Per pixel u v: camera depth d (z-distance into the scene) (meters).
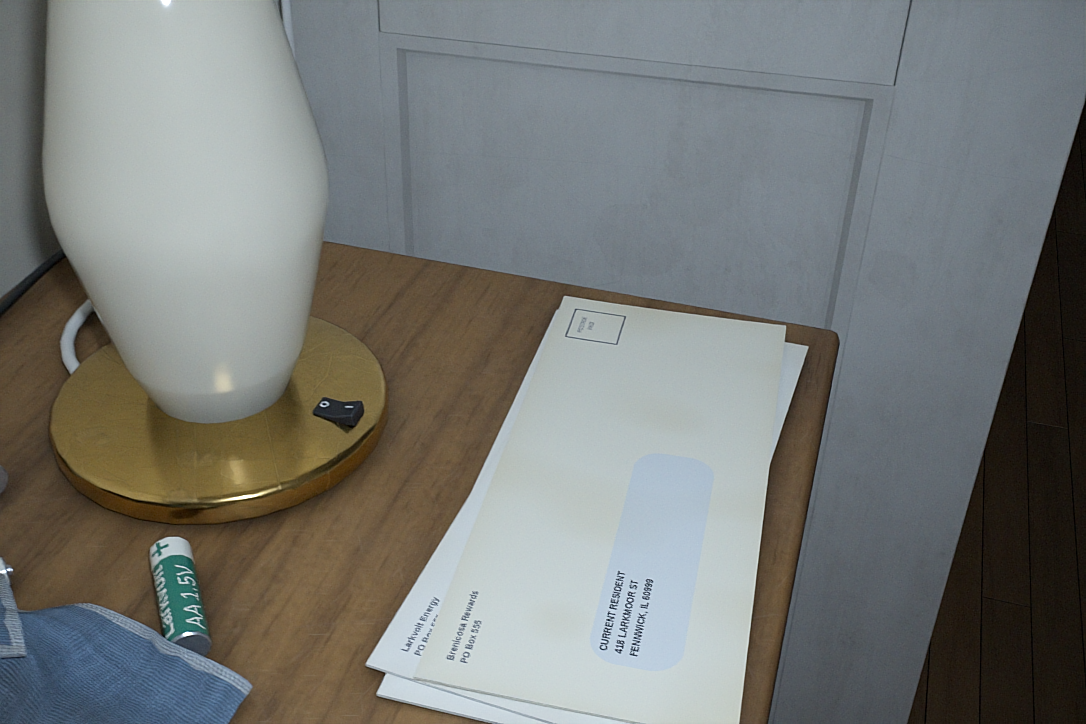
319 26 0.755
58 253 0.628
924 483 0.842
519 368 0.573
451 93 0.772
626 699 0.413
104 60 0.409
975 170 0.716
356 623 0.445
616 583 0.456
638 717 0.407
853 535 0.879
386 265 0.643
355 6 0.743
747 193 0.766
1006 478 1.767
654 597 0.450
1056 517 1.705
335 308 0.610
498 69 0.756
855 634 0.930
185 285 0.443
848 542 0.884
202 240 0.433
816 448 0.534
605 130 0.763
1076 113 0.687
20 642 0.393
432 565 0.463
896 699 0.957
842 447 0.841
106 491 0.481
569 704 0.411
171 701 0.413
